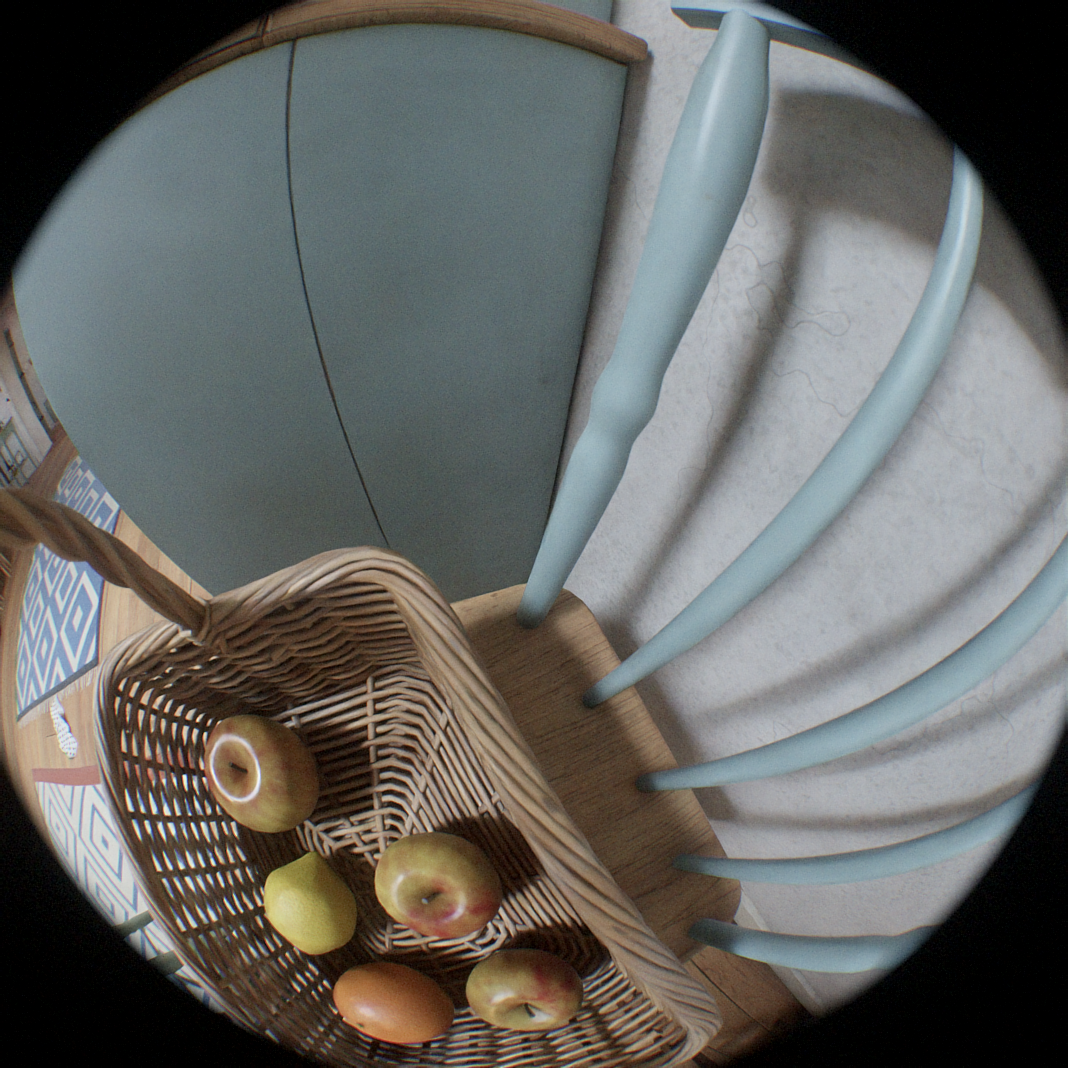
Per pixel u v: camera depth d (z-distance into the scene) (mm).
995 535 51
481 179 146
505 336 261
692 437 241
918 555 102
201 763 149
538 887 146
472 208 162
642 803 184
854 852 52
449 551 466
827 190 64
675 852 158
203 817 98
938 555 89
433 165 126
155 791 74
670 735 412
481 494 408
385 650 201
